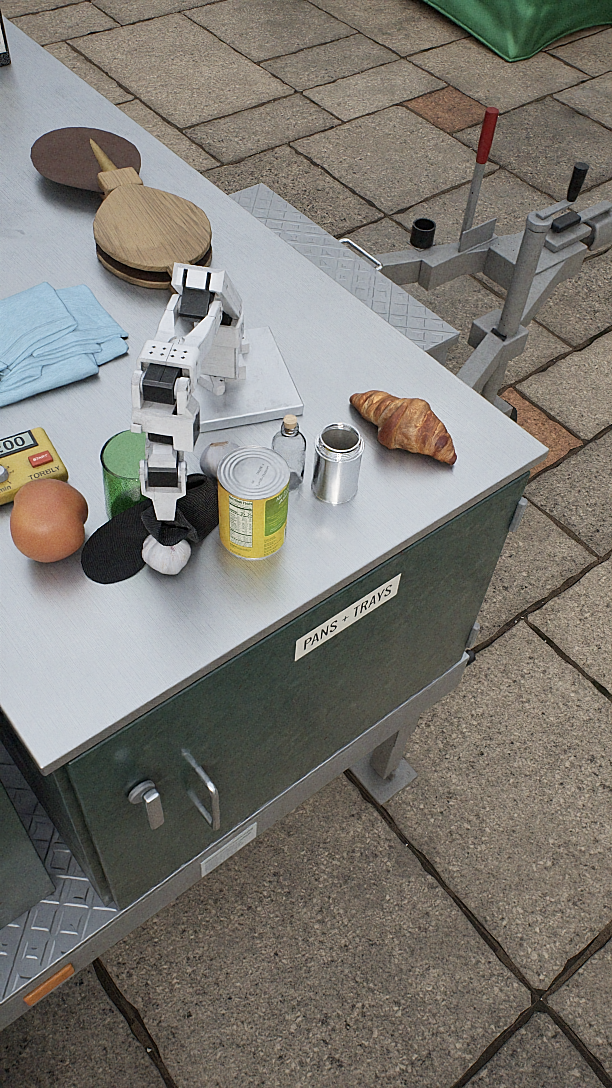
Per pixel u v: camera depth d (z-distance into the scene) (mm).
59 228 1348
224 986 1632
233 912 1711
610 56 4153
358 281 1797
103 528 958
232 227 1378
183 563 948
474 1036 1606
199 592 951
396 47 4090
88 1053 1556
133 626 920
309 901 1732
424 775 1906
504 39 4027
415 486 1065
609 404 2675
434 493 1059
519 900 1756
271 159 3432
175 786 1051
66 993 1611
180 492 879
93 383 1143
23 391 1108
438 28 4239
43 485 930
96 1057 1553
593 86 3958
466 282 3015
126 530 965
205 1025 1592
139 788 973
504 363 2164
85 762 867
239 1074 1549
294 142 3520
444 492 1061
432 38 4169
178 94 3701
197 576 964
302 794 1404
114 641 908
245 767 1161
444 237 3175
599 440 2577
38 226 1348
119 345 1174
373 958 1676
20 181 1420
